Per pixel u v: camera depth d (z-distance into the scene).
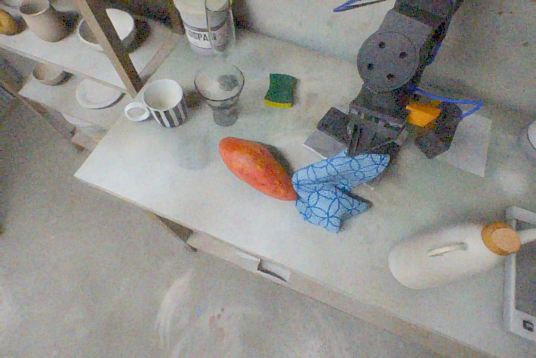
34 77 1.176
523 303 0.500
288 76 0.723
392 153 0.640
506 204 0.614
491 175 0.644
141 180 0.617
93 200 1.536
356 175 0.527
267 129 0.684
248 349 1.253
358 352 1.258
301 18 0.748
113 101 1.181
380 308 0.531
